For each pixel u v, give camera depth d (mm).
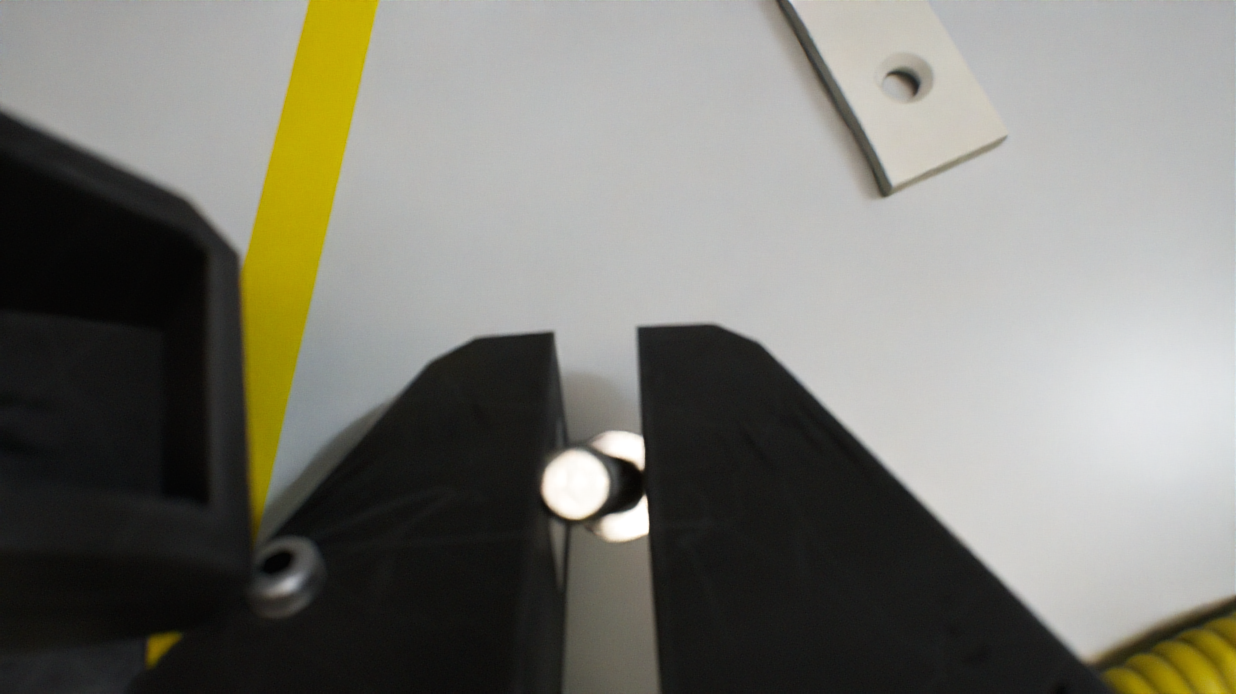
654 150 125
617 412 117
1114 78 121
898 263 118
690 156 124
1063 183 118
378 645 57
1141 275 114
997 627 56
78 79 138
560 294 121
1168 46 121
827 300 117
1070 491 109
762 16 129
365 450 76
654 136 126
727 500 67
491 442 76
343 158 130
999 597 58
